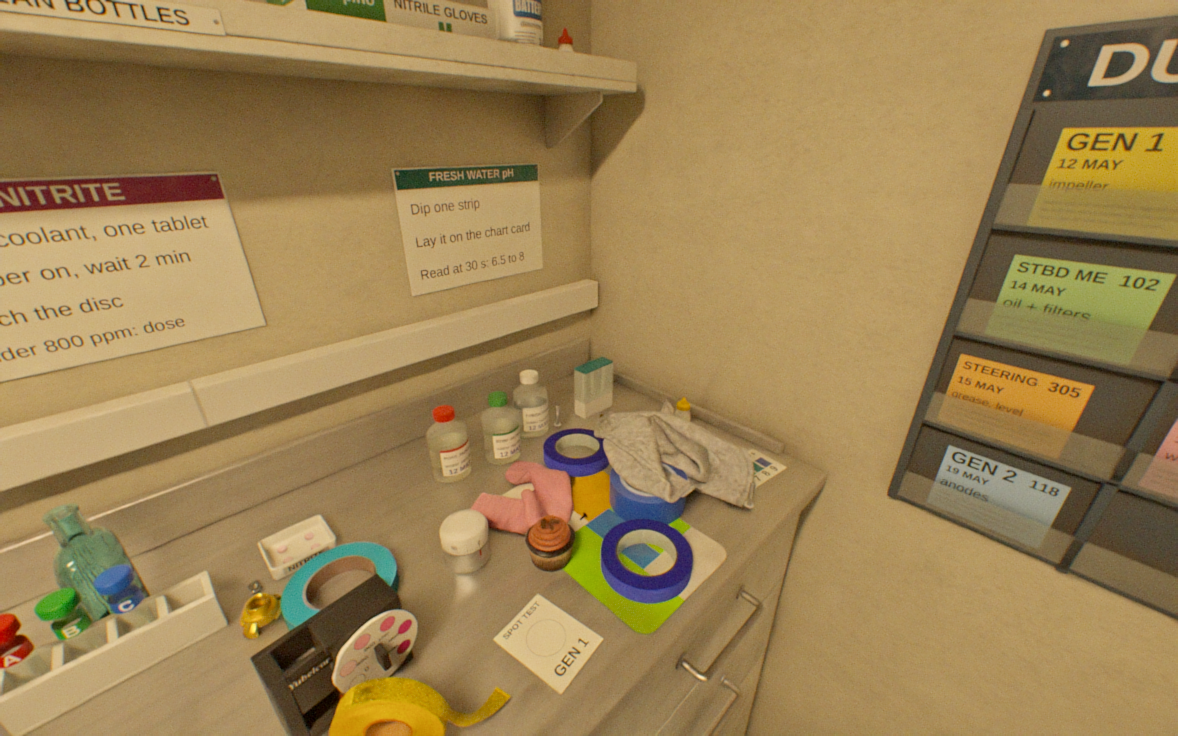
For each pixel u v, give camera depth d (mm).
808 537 914
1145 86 470
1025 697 725
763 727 1171
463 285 896
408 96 728
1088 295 540
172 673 511
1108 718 658
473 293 917
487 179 859
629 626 560
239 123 601
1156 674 607
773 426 896
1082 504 602
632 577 592
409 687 413
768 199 775
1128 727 645
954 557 737
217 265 628
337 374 749
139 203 559
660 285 985
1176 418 523
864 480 802
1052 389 587
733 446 806
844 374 773
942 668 804
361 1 533
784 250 781
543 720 471
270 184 643
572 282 1090
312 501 754
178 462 668
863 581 860
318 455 788
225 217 618
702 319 937
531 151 909
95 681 485
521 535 691
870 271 700
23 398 545
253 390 674
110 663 489
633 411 1006
